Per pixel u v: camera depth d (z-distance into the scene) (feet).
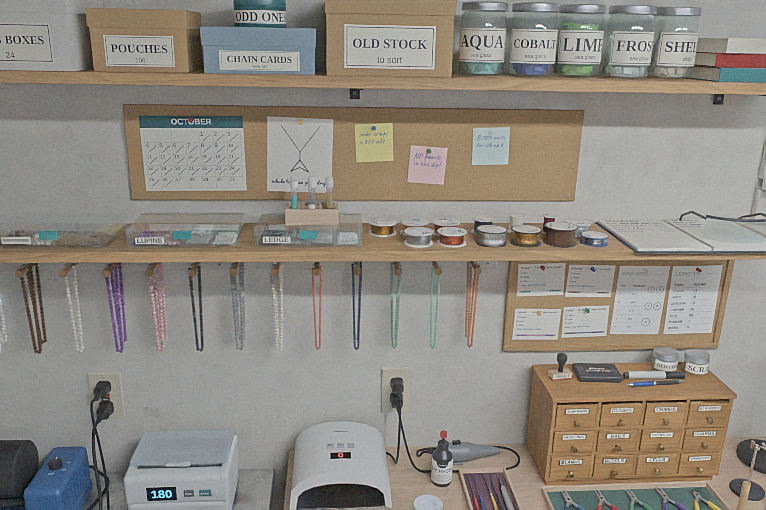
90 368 4.824
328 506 4.503
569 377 4.775
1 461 4.354
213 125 4.324
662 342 5.077
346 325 4.871
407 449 4.780
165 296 4.698
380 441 4.898
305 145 4.408
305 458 4.614
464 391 5.116
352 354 4.947
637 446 4.709
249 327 4.819
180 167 4.391
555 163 4.579
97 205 4.464
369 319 4.870
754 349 5.196
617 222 4.667
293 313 4.811
